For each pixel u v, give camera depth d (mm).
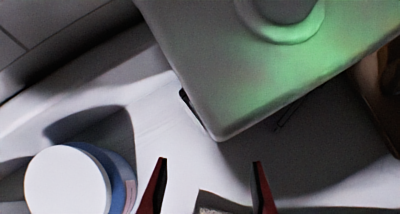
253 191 150
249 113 141
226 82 143
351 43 148
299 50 147
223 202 288
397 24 152
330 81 311
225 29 148
